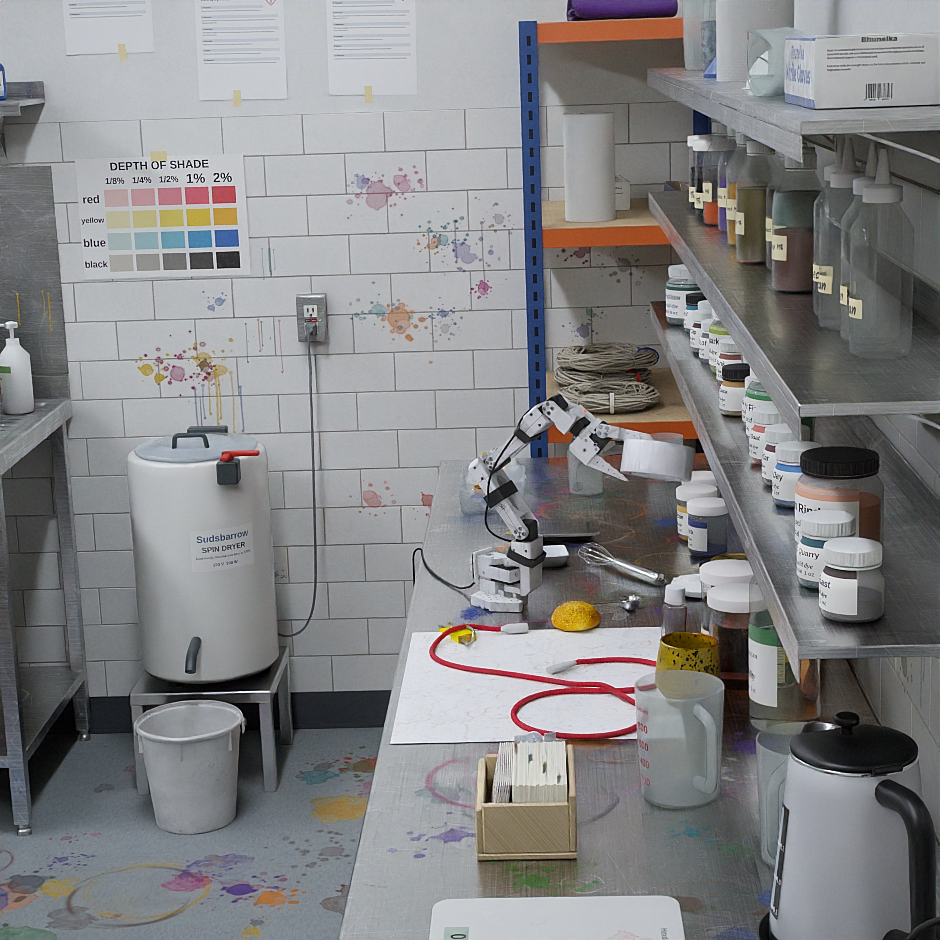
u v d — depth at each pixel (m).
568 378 4.468
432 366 4.776
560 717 2.484
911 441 2.172
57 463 4.809
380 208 4.690
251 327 4.769
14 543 4.920
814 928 1.757
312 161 4.670
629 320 4.732
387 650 4.951
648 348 4.488
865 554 1.726
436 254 4.712
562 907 1.907
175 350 4.790
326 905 3.989
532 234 4.009
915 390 1.672
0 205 4.718
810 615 1.769
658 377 4.601
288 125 4.653
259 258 4.729
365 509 4.867
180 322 4.773
